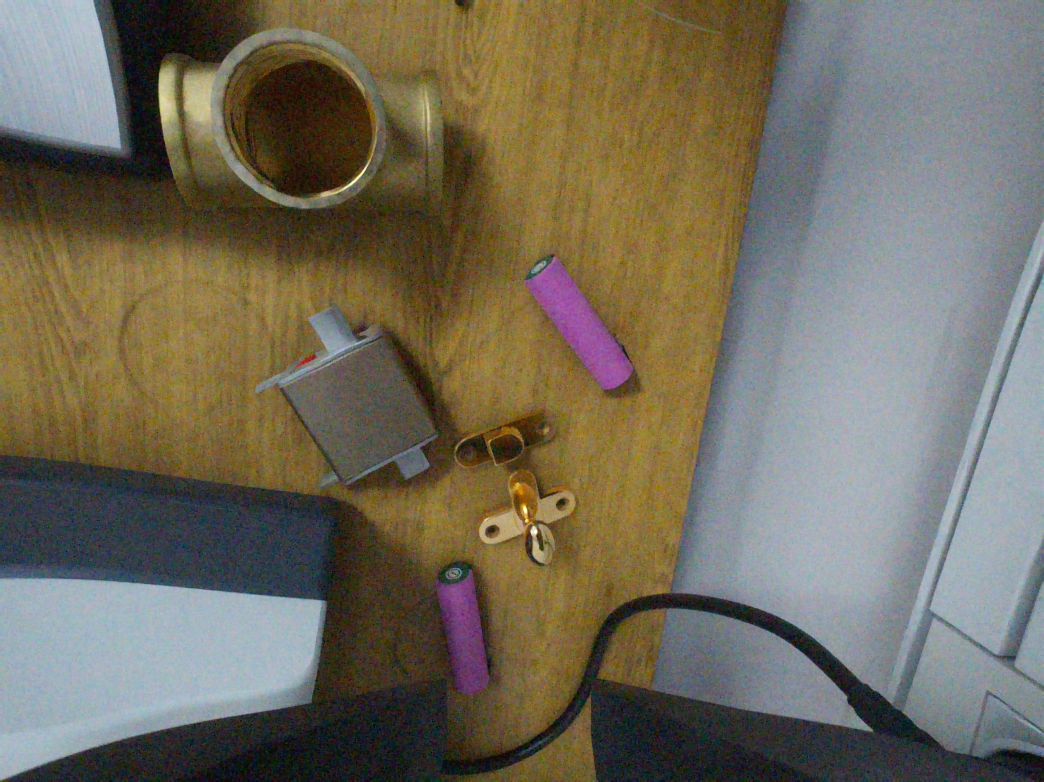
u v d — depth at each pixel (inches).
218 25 8.29
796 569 12.44
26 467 8.49
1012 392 6.55
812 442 12.20
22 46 6.54
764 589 13.39
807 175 12.77
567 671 12.94
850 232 11.50
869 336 10.93
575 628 12.69
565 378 11.08
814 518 12.02
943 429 9.37
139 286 8.91
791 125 13.36
